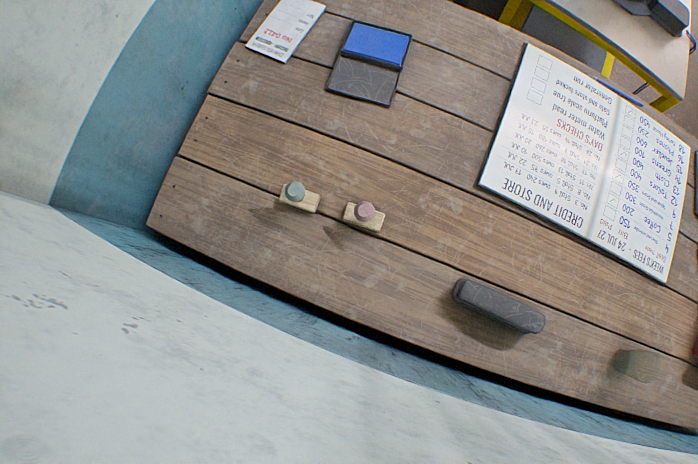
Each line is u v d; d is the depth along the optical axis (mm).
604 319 615
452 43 674
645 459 320
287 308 601
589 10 715
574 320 614
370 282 619
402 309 614
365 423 229
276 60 664
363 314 612
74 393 109
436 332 610
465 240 629
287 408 204
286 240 625
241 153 642
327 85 649
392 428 237
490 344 608
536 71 656
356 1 683
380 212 617
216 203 631
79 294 208
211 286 486
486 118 655
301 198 572
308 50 667
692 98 1504
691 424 584
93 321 183
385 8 682
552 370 603
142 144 613
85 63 401
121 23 430
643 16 722
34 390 94
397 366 476
